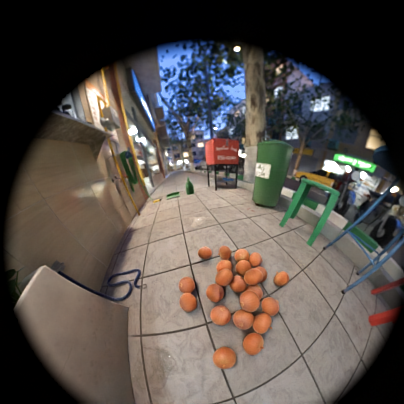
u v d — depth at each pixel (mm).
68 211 239
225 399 96
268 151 545
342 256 382
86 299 157
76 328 85
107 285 419
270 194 807
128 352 196
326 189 297
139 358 189
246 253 453
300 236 597
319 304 253
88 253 371
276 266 449
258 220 781
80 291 146
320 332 172
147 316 321
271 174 669
